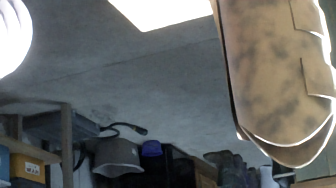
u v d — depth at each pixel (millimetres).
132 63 2705
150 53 2615
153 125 3649
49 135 3458
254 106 413
